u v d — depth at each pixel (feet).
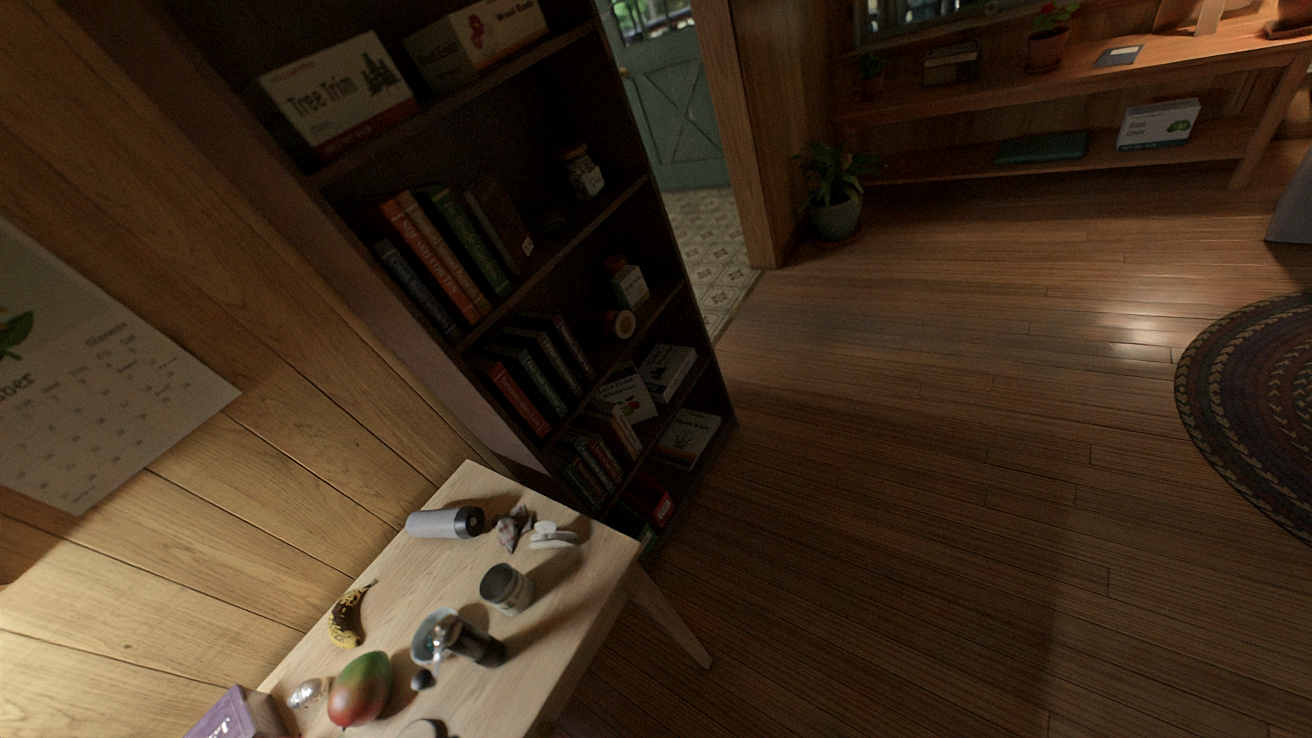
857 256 8.314
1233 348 4.955
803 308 7.811
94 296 2.334
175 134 2.468
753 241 8.648
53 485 2.339
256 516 3.052
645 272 5.079
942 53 7.515
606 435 4.658
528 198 4.129
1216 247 5.936
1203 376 4.859
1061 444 4.882
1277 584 3.610
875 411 5.927
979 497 4.785
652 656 4.769
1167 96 7.141
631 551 2.921
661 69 10.985
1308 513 3.826
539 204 4.232
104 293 2.358
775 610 4.684
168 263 2.542
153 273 2.494
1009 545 4.397
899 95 8.039
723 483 5.934
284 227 2.709
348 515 3.506
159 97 2.258
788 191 8.629
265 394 2.973
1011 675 3.757
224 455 2.866
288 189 2.256
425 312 2.803
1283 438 4.243
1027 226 7.379
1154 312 5.586
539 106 4.050
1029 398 5.354
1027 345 5.858
